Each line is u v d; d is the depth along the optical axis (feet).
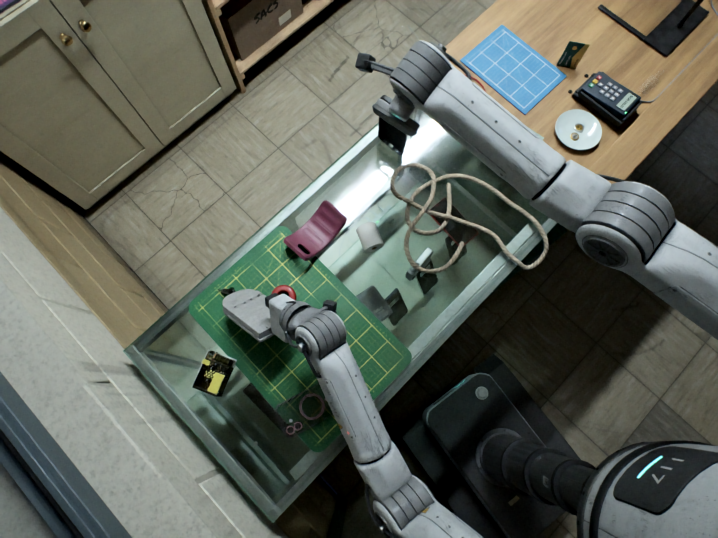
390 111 2.622
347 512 5.975
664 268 2.002
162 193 7.110
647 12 4.389
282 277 3.539
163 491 2.555
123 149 6.554
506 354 6.495
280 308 2.851
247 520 3.039
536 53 4.255
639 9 4.398
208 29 6.132
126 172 6.879
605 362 6.469
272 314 2.943
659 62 4.247
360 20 7.940
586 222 2.093
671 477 2.062
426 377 6.412
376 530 5.922
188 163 7.241
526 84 4.170
